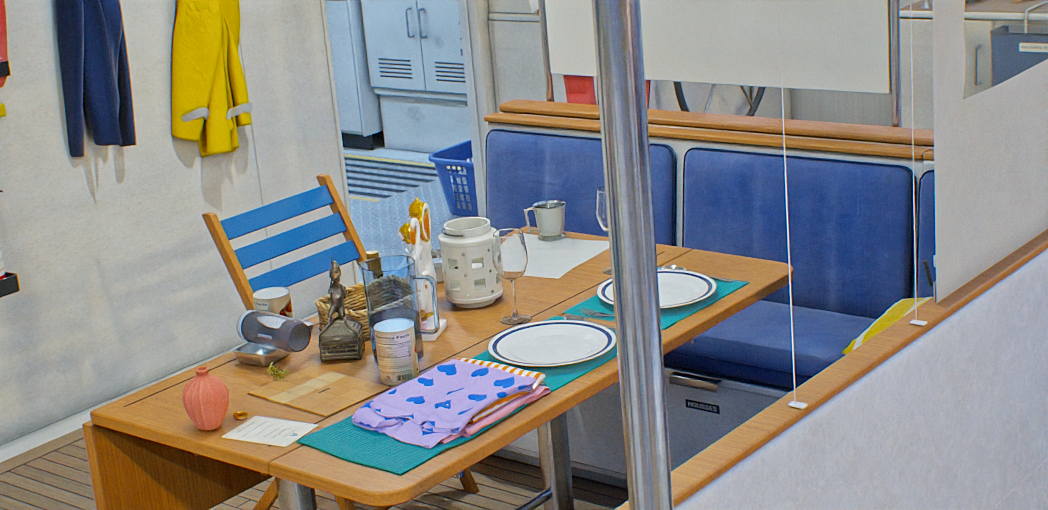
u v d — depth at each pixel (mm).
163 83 5464
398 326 3276
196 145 5602
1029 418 3389
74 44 5095
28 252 5134
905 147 4197
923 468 3015
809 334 4097
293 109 5930
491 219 5031
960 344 3081
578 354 3337
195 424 3130
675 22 4698
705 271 3811
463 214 7233
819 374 2769
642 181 2078
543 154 4872
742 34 4569
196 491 3535
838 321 4182
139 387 5525
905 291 4202
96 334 5369
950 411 3080
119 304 5426
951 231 3061
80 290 5300
